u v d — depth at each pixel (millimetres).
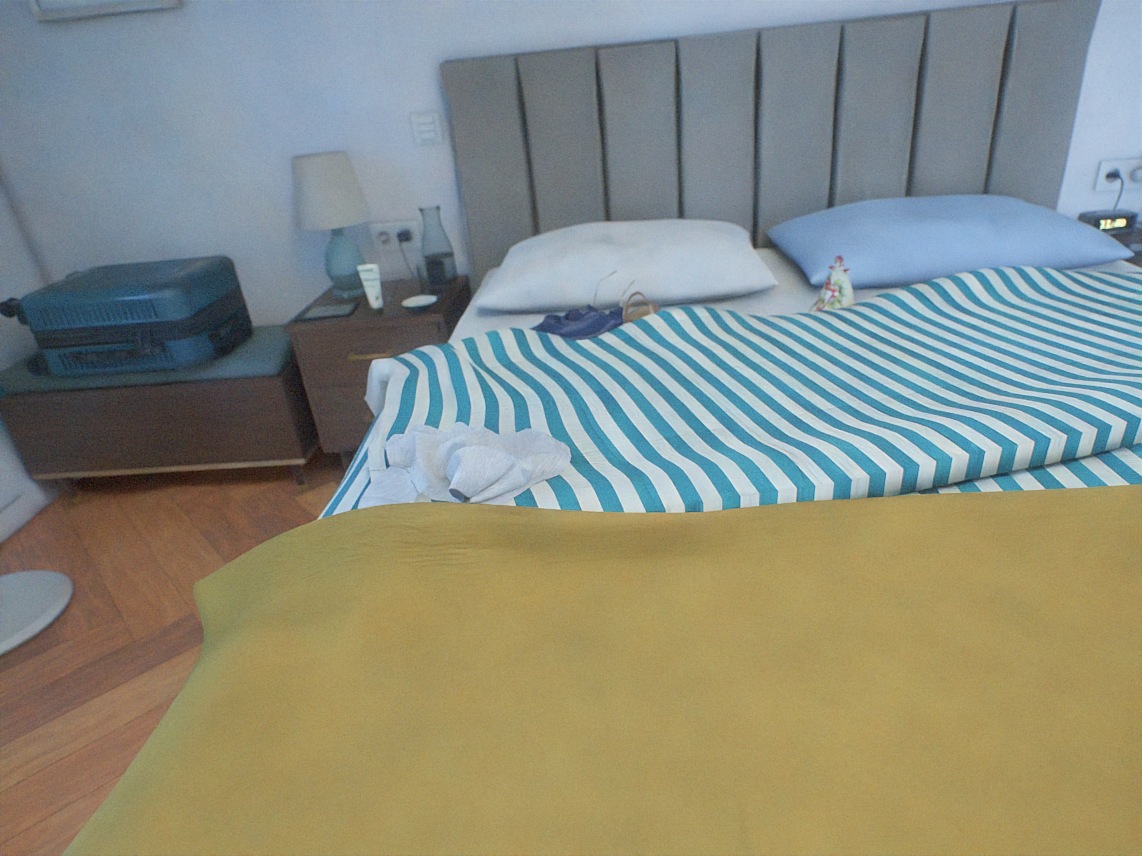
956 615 698
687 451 1000
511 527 778
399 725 644
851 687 635
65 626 1809
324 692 683
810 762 573
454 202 2243
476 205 2160
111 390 2105
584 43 2026
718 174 2084
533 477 969
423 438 985
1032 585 724
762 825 526
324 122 2153
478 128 2061
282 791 588
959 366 1165
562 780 579
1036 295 1409
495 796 571
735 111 2010
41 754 1457
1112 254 1611
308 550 824
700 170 2084
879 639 681
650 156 2072
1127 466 929
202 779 595
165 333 1957
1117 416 941
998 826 510
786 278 1860
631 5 1979
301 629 752
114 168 2243
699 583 772
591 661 690
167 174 2244
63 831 1297
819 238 1758
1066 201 2160
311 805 575
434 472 971
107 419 2162
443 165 2194
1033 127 1991
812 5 1959
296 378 2177
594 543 782
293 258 2349
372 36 2042
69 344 1985
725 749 591
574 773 584
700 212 2138
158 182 2257
